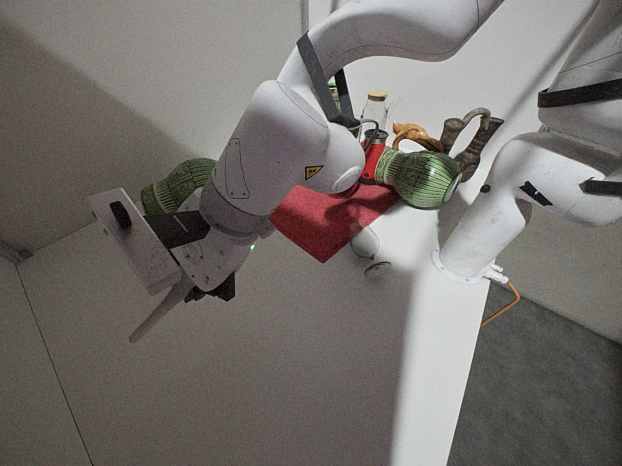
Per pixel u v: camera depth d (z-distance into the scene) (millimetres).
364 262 546
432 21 161
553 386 1011
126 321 447
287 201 712
